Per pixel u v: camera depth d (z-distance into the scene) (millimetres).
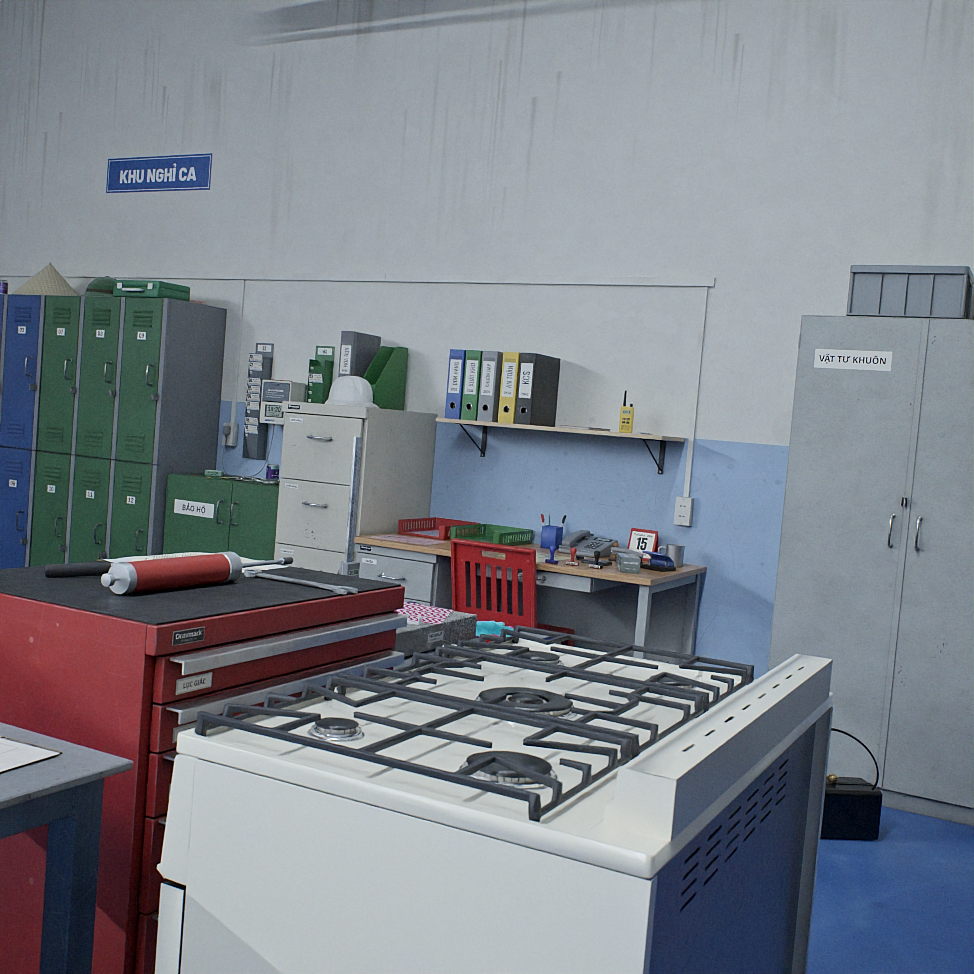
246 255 6176
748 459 4877
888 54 4592
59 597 1877
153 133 6492
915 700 4136
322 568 5184
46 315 6271
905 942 3054
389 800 1204
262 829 1282
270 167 6093
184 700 1794
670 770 1138
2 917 1893
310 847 1251
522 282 5363
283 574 2339
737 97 4887
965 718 4057
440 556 4857
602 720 1593
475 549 4634
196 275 6324
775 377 4819
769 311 4829
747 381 4876
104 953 1781
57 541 6245
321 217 5936
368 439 5102
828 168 4708
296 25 6003
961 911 3296
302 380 6004
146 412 5922
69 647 1812
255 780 1285
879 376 4186
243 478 5914
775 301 4816
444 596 4921
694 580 4904
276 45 6067
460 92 5535
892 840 3857
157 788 1758
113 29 6634
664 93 5042
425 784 1252
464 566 4678
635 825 1130
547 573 4579
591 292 5216
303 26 5981
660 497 5067
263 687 1928
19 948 1874
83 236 6765
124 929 1760
